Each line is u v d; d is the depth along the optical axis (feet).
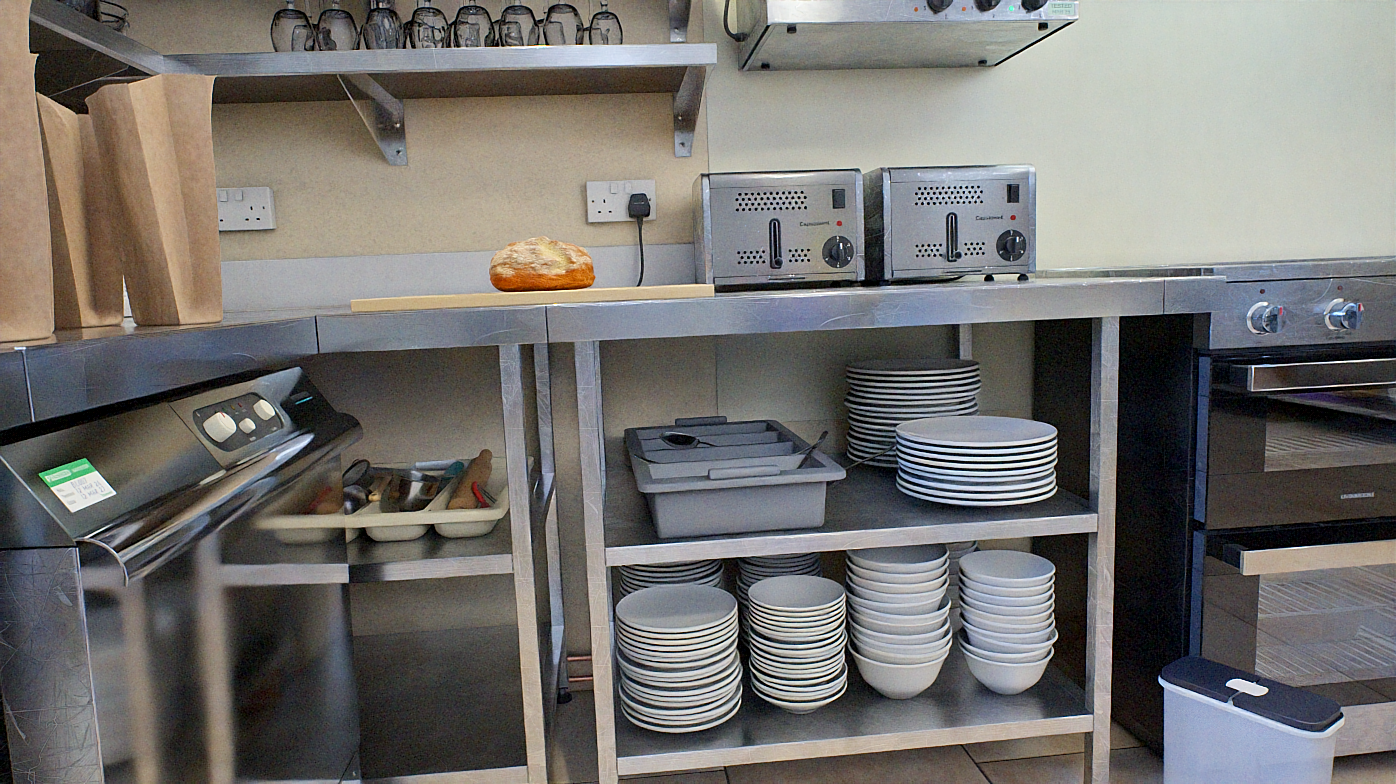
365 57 4.769
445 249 6.057
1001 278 6.445
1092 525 4.585
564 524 6.367
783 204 5.389
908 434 4.934
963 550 5.595
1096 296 4.313
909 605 4.752
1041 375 6.382
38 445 2.039
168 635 2.339
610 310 4.098
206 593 2.566
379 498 4.619
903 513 4.745
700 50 4.932
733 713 4.772
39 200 2.292
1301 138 6.536
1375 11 6.472
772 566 5.505
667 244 6.188
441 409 6.185
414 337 4.028
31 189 2.283
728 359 6.325
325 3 5.794
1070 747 5.468
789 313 4.179
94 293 3.496
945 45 5.600
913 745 4.639
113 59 4.420
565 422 6.279
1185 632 4.893
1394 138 6.606
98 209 3.467
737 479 4.300
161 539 2.135
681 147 6.105
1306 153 6.553
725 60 6.073
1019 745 5.519
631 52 4.898
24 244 2.291
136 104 3.023
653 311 4.117
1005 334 6.499
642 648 4.709
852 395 5.994
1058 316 4.307
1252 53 6.421
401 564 4.266
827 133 6.199
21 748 1.988
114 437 2.319
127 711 2.130
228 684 2.691
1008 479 4.579
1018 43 5.616
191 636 2.466
